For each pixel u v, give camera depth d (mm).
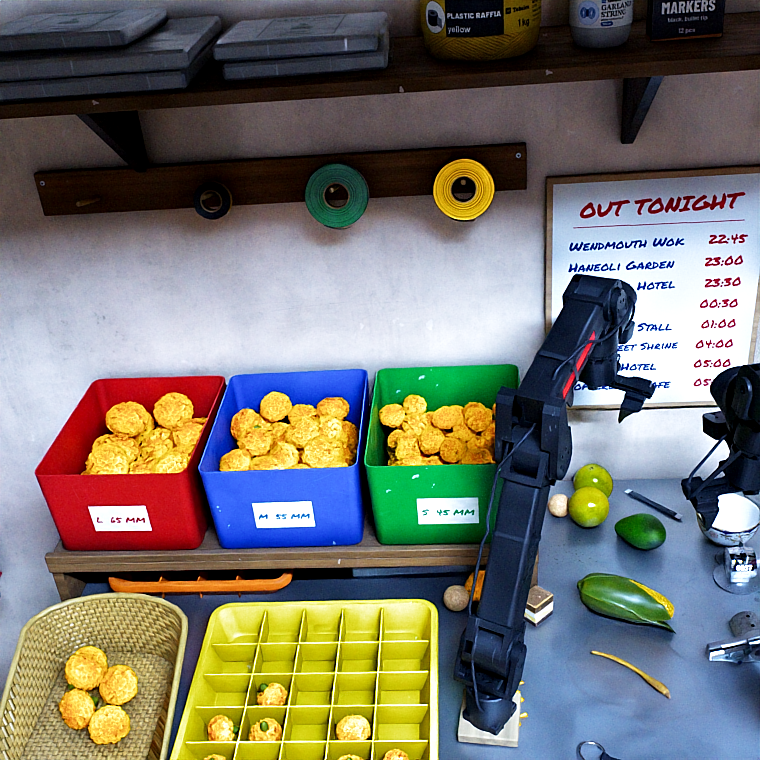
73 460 1580
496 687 1243
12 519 1880
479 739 1262
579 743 1258
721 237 1478
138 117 1452
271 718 1312
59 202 1515
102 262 1583
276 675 1351
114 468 1483
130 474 1424
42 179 1497
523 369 1635
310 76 1200
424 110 1422
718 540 1531
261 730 1277
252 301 1602
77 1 1375
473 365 1619
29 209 1544
